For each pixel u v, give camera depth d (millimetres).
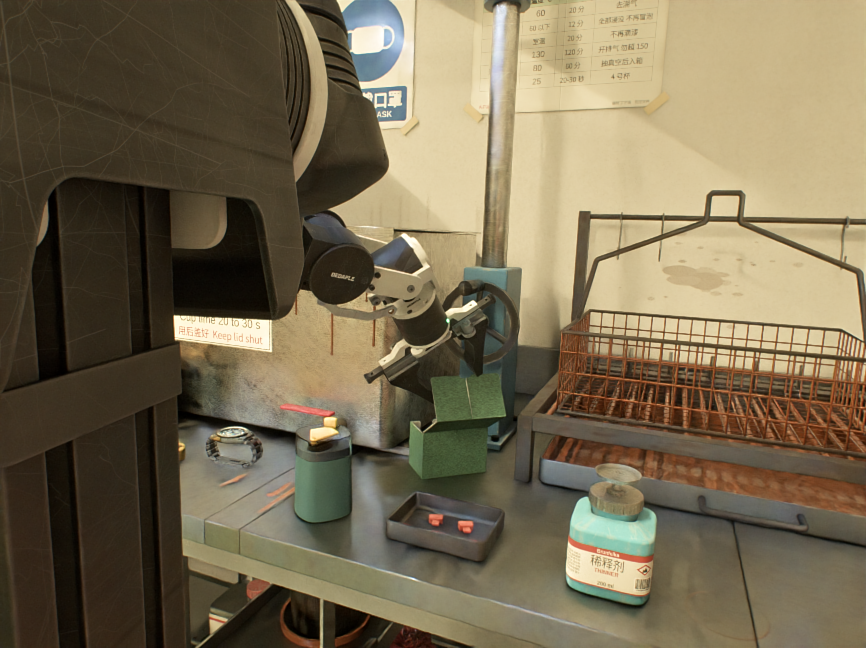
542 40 1096
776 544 620
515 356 938
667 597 521
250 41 163
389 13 1205
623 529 506
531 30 1101
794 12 942
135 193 164
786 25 949
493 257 879
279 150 185
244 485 717
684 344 686
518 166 1147
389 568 550
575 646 482
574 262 1130
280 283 191
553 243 1141
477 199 1188
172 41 130
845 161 943
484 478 763
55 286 136
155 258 167
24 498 129
